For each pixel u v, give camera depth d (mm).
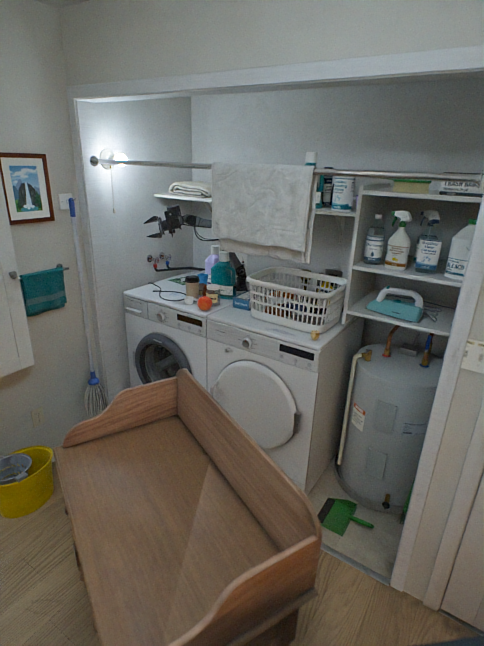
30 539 2007
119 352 2790
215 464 1477
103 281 2466
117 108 2341
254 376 2132
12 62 1836
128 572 1082
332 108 2313
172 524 1228
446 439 1514
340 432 2621
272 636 1052
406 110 2114
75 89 2027
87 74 1971
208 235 3072
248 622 953
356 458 2277
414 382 1991
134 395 1616
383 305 2049
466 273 1303
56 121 2064
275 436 2175
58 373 2418
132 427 1661
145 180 2635
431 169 2130
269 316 2164
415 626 1689
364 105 2217
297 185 1580
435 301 2302
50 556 1926
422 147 2123
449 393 1445
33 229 2092
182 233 3048
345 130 2309
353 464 2308
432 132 2079
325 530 2116
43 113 2001
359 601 1777
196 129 2855
